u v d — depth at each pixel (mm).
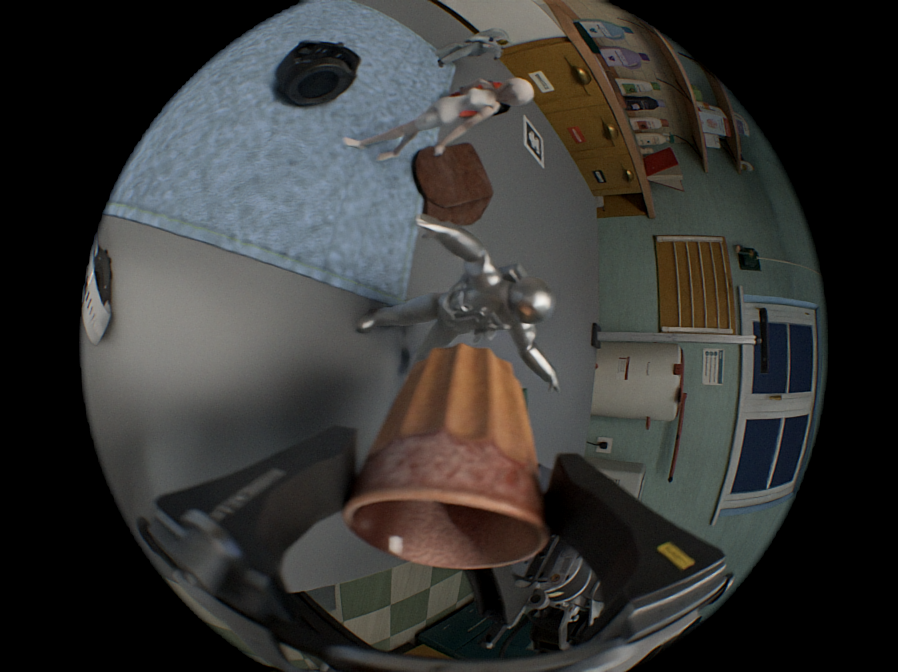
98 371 85
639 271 1640
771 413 1099
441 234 161
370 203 268
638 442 1513
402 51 271
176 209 134
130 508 83
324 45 167
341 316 257
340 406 257
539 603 166
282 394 216
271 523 71
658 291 1561
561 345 646
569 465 114
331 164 231
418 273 325
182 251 148
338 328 255
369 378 281
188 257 152
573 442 753
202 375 166
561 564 200
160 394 138
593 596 218
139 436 118
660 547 64
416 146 307
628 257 1687
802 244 784
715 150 1277
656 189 1591
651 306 1579
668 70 829
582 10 624
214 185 155
